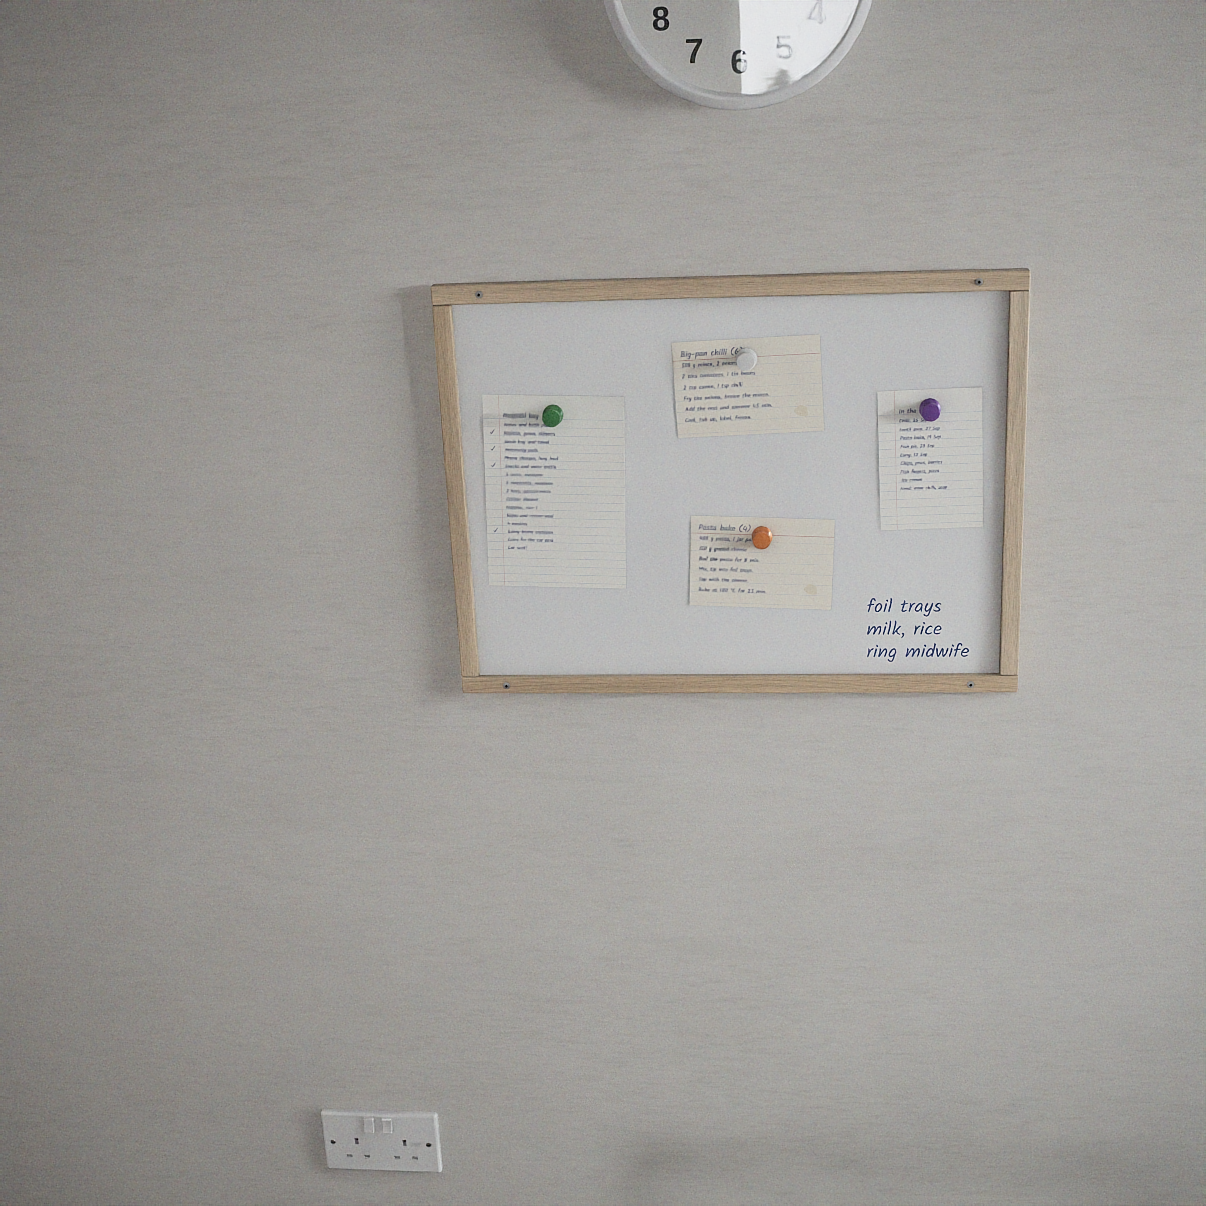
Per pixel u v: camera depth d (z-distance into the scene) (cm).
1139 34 173.1
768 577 195.1
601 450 192.2
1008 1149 217.9
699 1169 223.6
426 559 199.7
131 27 183.1
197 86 184.5
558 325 188.2
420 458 195.7
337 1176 229.9
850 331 185.1
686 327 186.8
